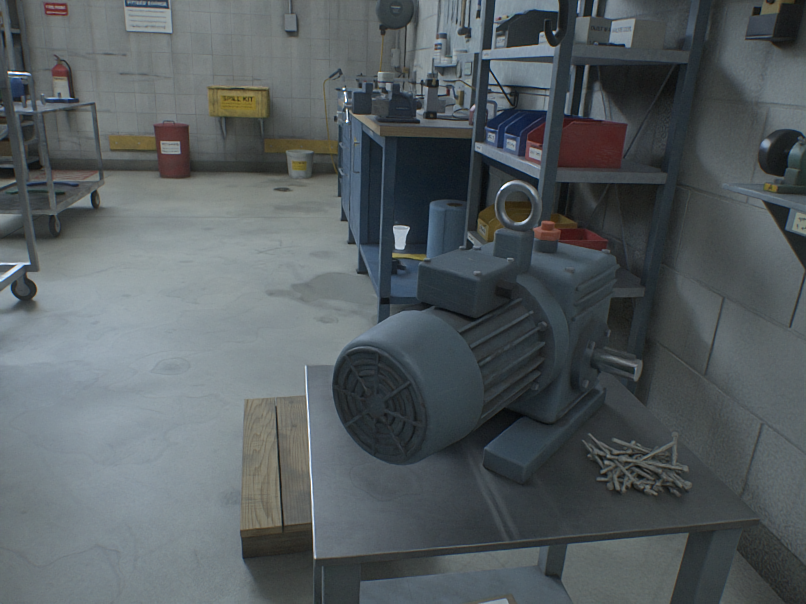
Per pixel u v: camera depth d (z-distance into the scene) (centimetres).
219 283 323.5
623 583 140.5
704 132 162.0
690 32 158.3
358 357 62.0
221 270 344.2
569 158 170.8
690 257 168.9
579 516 69.6
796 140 113.6
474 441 83.1
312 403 90.8
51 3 582.9
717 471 159.0
